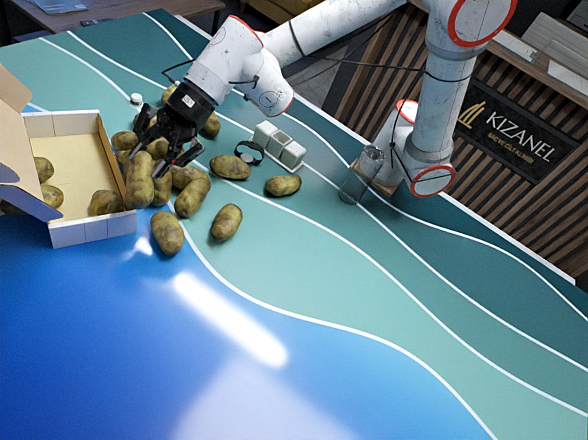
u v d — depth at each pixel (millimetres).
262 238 951
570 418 917
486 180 2389
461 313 1008
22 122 846
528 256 1242
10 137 766
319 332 846
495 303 1068
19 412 601
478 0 657
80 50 1160
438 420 810
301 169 1151
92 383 655
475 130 2266
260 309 835
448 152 964
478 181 2418
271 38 832
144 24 1350
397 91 2400
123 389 664
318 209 1072
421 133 929
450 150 968
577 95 1808
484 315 1029
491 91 2118
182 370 712
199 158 1047
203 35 1434
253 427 692
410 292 996
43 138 923
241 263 889
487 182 2416
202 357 737
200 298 807
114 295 755
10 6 2576
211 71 705
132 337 719
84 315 716
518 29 3540
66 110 1001
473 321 1004
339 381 793
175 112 734
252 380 740
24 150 790
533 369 971
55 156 903
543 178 2217
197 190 894
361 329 884
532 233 2419
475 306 1038
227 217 892
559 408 925
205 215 939
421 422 796
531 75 1855
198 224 917
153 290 785
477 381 898
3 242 749
